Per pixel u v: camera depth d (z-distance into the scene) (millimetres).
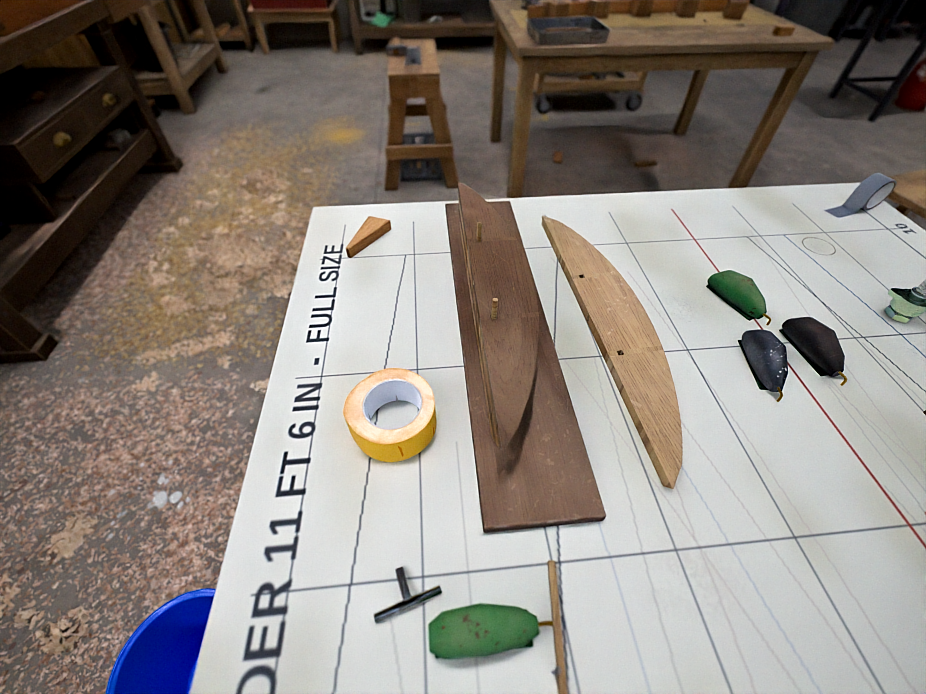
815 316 766
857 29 4996
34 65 2579
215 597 470
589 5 2227
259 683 422
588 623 457
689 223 957
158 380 1641
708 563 497
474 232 761
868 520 531
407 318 754
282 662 433
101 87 2125
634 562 497
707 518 531
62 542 1249
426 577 485
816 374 680
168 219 2361
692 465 577
